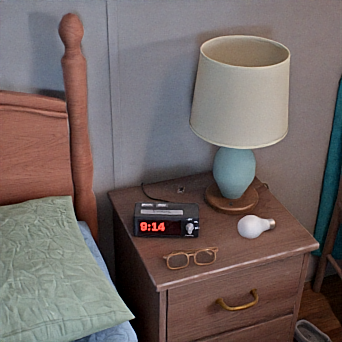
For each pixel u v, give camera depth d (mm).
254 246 1408
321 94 1736
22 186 1438
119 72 1446
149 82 1493
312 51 1639
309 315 2052
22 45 1318
